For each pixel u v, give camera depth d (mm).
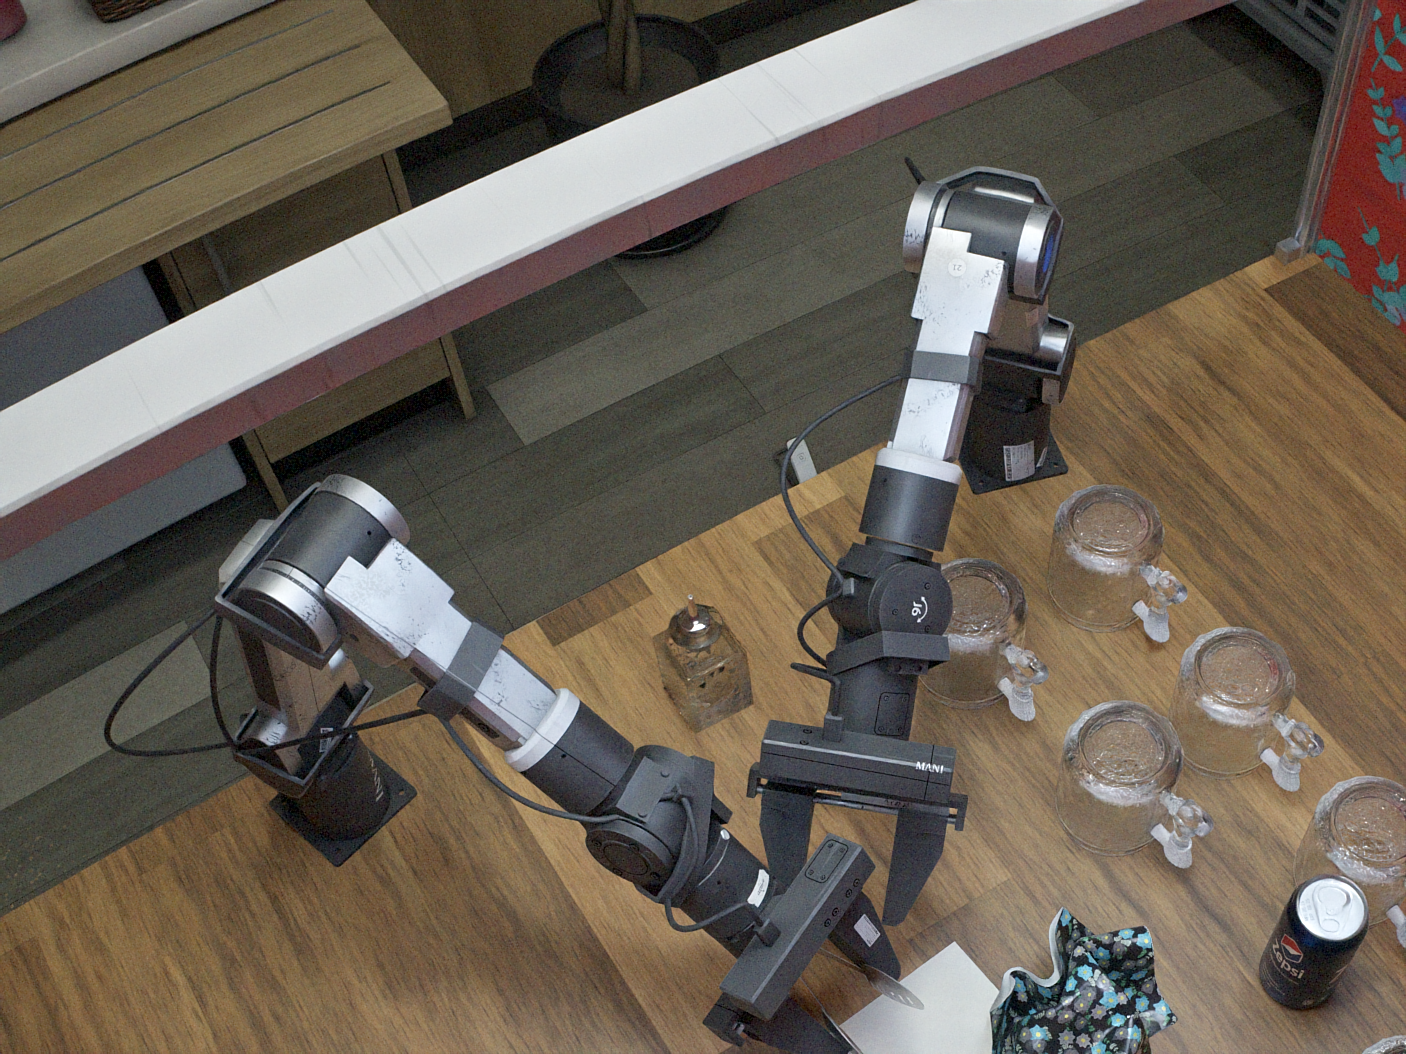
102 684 2260
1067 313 2572
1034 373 1301
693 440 2451
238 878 1266
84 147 1630
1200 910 1250
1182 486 1440
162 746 2211
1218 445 1462
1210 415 1479
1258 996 1218
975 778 1304
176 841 1281
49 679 2266
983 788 1299
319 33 1709
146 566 2357
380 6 2461
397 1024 1209
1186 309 1542
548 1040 1204
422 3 2500
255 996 1219
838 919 1041
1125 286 2602
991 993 1220
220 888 1262
